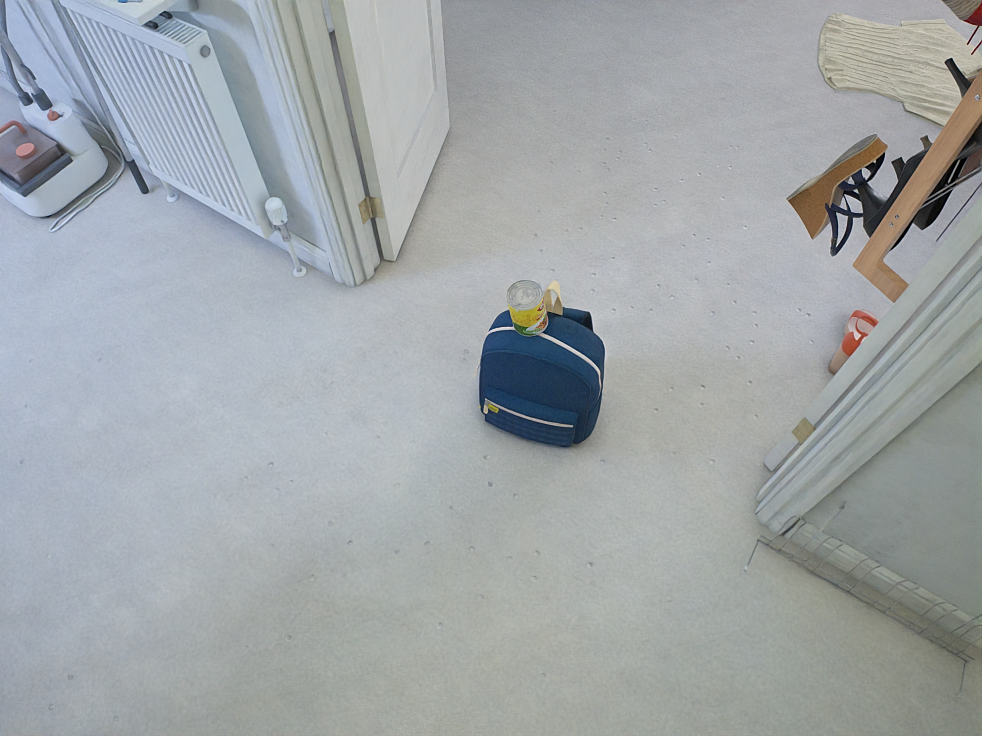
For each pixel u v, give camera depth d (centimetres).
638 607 148.4
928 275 99.8
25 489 164.1
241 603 149.8
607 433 170.3
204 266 200.2
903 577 141.1
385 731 136.2
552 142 225.7
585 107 234.9
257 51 136.6
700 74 244.2
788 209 209.1
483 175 217.9
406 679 141.4
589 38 256.1
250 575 153.0
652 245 201.9
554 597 149.8
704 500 160.9
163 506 161.7
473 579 152.1
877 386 106.9
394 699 139.4
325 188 161.7
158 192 216.7
